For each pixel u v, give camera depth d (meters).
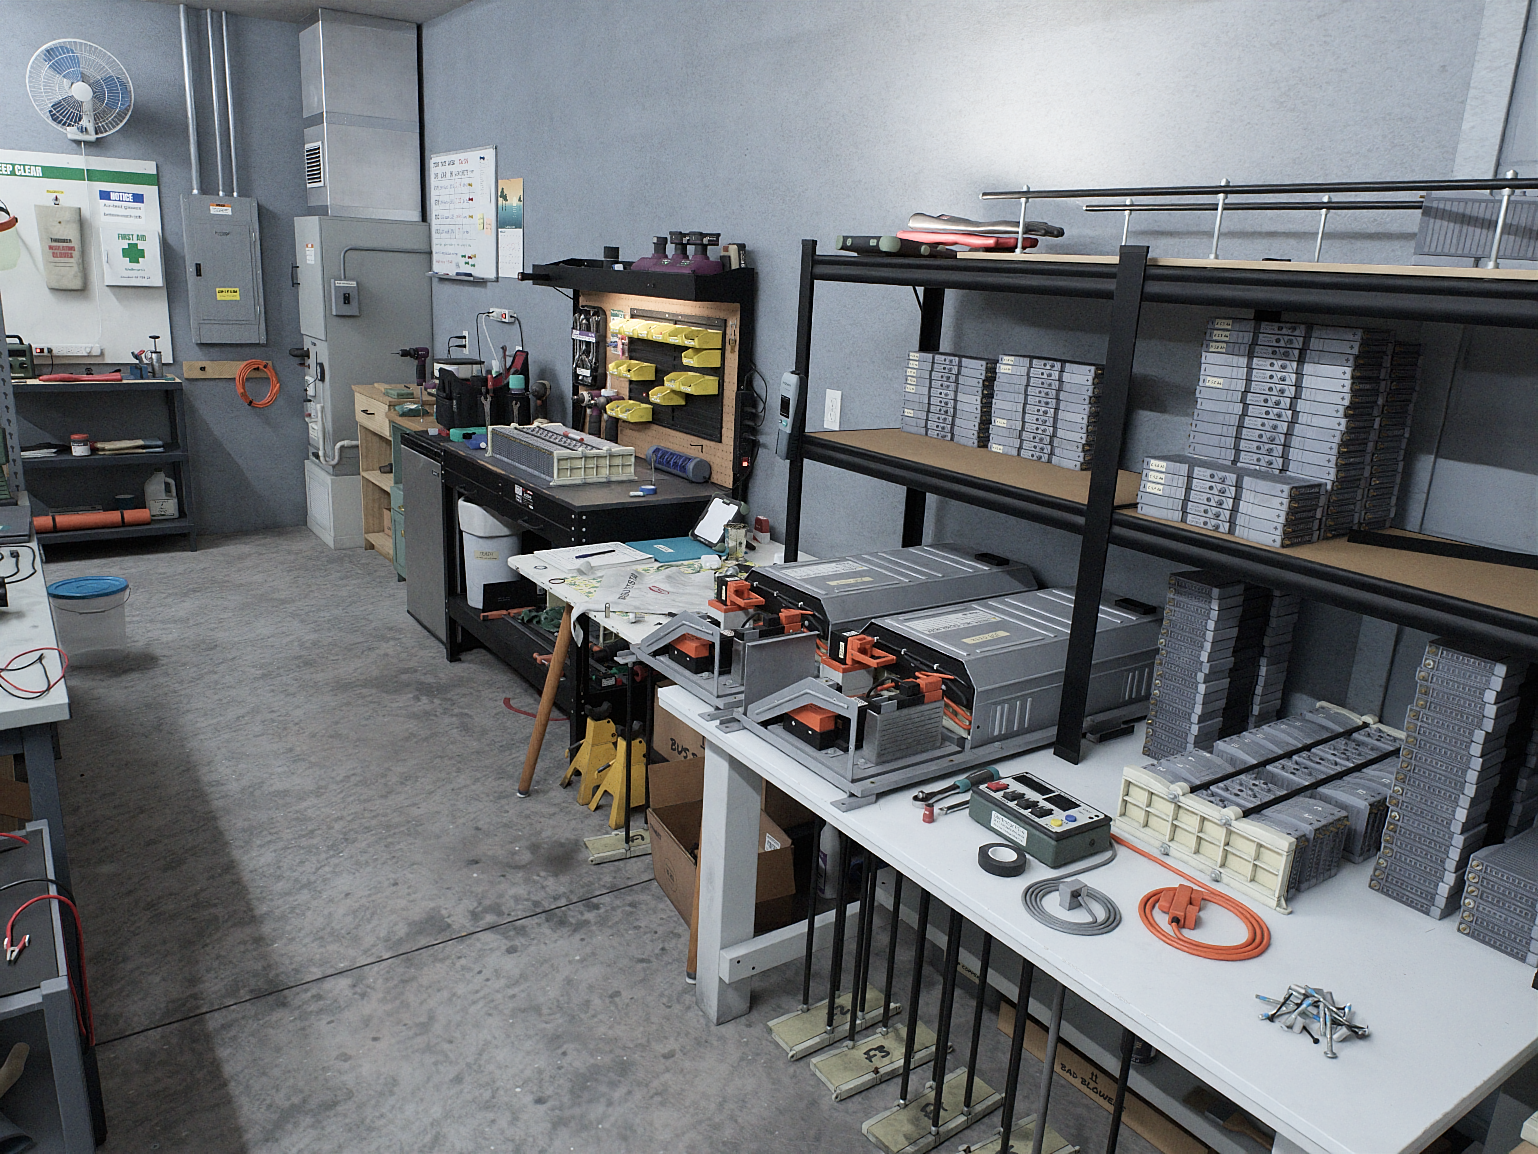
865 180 3.022
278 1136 2.045
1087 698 2.144
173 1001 2.393
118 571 5.439
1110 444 1.870
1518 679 1.489
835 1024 2.400
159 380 5.609
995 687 1.974
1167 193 1.783
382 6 5.321
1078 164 2.439
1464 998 1.390
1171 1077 1.989
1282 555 1.647
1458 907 1.595
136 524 5.716
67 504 5.791
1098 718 2.154
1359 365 1.698
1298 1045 1.287
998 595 2.551
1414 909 1.589
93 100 5.416
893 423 3.042
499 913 2.785
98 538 5.573
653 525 3.480
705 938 2.405
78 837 3.022
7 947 1.425
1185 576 1.975
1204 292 1.700
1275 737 1.914
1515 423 1.792
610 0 4.057
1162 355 2.321
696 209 3.739
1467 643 1.447
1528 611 1.411
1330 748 1.891
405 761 3.587
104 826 3.086
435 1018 2.389
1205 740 2.007
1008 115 2.586
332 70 5.496
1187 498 1.824
